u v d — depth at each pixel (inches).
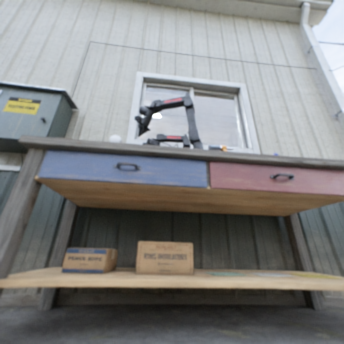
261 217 58.76
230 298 47.85
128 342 26.57
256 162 37.21
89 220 52.22
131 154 35.43
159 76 79.57
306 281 31.72
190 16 103.71
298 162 37.13
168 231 53.83
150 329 30.92
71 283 26.46
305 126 77.73
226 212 53.81
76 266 33.67
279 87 86.60
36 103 56.12
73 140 33.58
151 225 54.01
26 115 53.96
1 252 26.50
